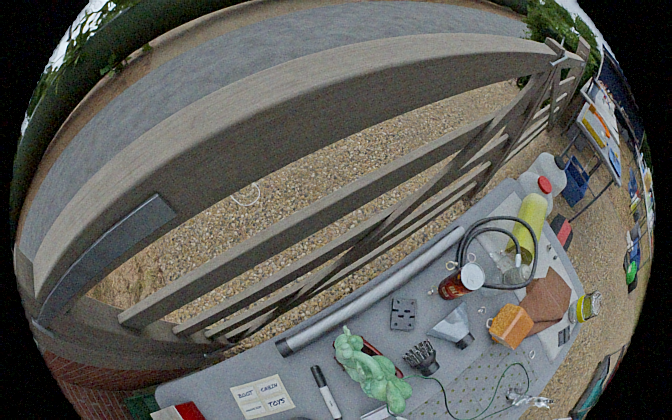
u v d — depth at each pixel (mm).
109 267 208
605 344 758
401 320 472
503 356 422
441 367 432
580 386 668
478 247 554
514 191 628
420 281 523
